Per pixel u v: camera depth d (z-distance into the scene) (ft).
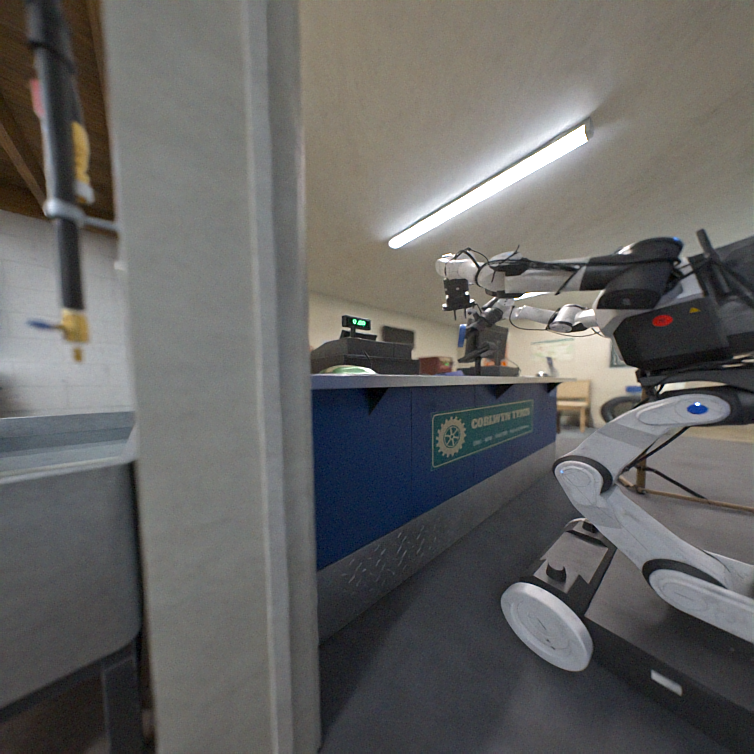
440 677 1.999
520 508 4.617
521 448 5.240
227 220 1.158
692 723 1.631
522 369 14.666
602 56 2.903
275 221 1.296
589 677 1.992
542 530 3.938
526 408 5.328
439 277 9.102
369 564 2.601
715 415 1.775
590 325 3.195
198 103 1.073
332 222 5.905
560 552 2.728
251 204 1.217
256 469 1.283
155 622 1.048
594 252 7.386
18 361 5.804
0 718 1.177
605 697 1.866
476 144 3.976
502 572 3.085
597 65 2.986
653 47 2.827
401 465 2.873
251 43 1.159
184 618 1.112
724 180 4.733
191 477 1.108
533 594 2.176
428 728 1.706
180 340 1.065
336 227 6.098
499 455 4.558
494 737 1.661
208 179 1.106
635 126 3.710
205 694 1.176
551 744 1.627
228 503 1.207
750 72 3.065
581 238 6.648
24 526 1.180
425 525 3.193
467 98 3.326
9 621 1.163
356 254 7.406
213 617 1.185
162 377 1.032
